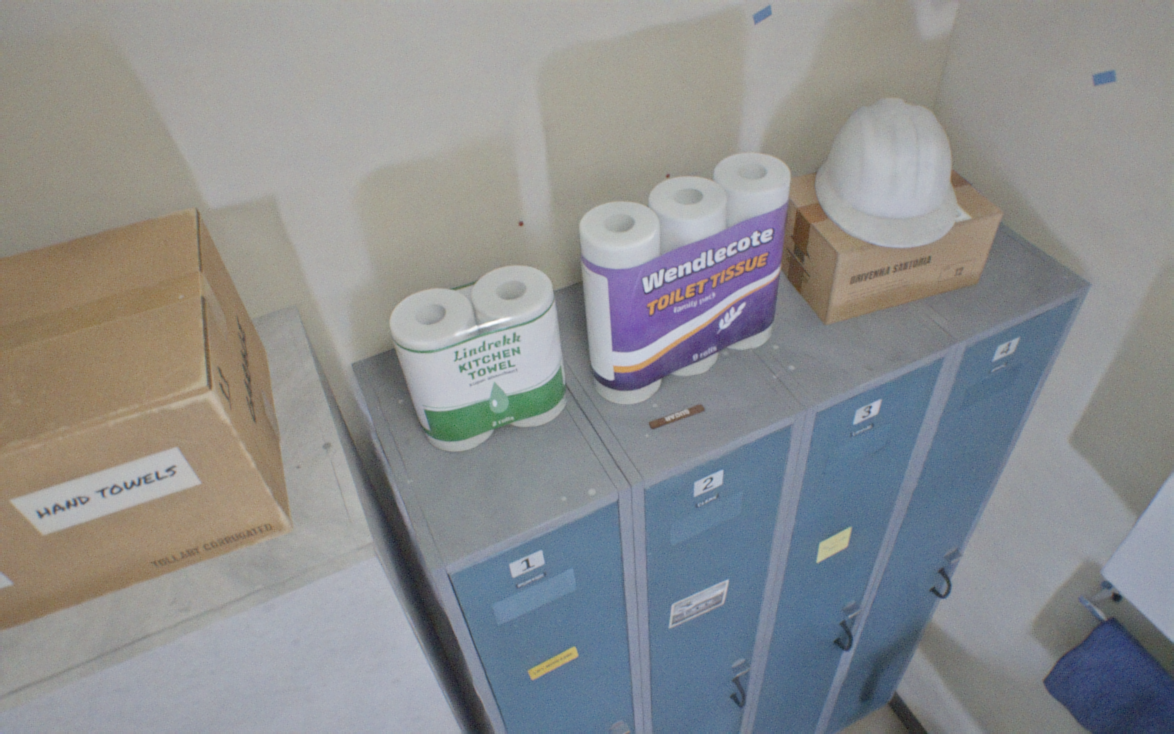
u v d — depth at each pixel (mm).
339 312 1292
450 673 1837
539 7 1117
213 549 922
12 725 836
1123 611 1599
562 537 1157
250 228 1137
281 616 916
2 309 875
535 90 1195
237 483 868
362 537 939
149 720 931
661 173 1400
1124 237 1313
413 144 1165
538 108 1217
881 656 2253
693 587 1446
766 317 1285
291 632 943
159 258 922
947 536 1865
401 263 1285
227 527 907
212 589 902
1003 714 2103
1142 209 1267
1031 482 1711
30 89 913
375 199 1194
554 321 1135
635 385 1226
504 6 1095
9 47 879
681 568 1379
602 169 1340
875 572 1805
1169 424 1358
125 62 938
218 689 951
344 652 1016
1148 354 1348
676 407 1248
